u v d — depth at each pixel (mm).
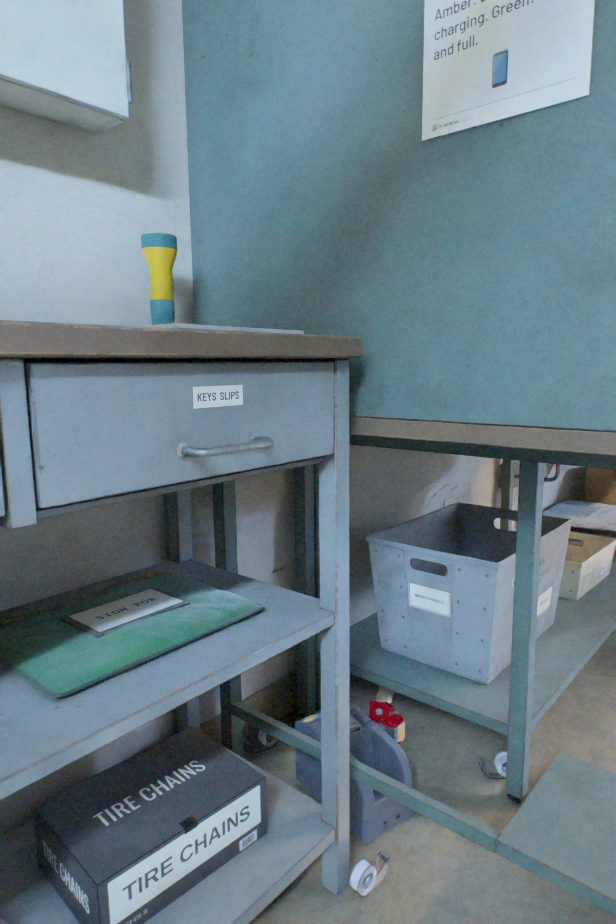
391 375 912
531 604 1138
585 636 1580
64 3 855
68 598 992
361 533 1710
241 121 1041
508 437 809
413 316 875
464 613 1343
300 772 1257
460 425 852
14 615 926
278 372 776
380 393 928
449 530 1782
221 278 1121
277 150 998
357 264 926
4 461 530
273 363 767
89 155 1005
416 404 891
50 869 874
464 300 823
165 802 902
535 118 735
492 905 982
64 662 732
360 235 916
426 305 860
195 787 933
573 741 1404
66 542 1038
